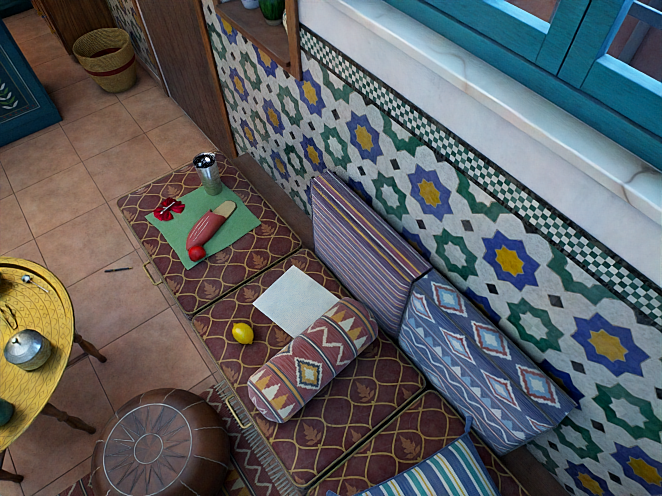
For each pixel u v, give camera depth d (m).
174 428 1.449
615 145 0.705
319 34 1.147
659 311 0.742
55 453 1.688
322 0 1.061
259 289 1.600
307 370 1.265
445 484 1.142
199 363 1.894
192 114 2.697
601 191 0.721
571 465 1.229
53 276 1.553
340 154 1.395
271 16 1.398
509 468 1.365
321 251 1.668
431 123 0.972
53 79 3.058
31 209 2.386
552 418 1.007
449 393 1.374
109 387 1.835
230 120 2.128
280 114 1.610
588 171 0.694
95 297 2.077
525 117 0.743
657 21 0.701
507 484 1.242
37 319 1.484
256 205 1.825
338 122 1.300
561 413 1.013
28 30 3.439
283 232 1.749
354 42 1.047
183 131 2.732
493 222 0.975
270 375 1.252
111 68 2.760
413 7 0.907
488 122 0.842
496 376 1.086
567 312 0.930
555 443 1.239
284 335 1.498
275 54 1.343
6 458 1.676
